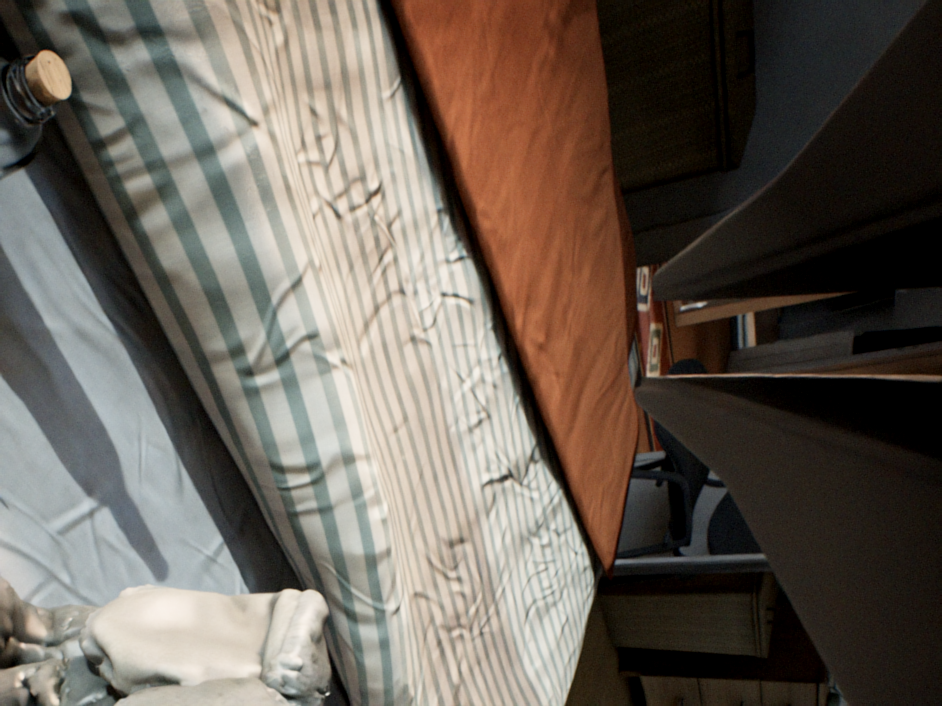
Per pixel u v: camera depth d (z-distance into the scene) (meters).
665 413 0.081
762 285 0.069
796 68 2.039
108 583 0.463
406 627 0.565
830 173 0.053
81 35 0.348
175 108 0.366
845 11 1.920
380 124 0.549
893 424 0.053
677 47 1.756
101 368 0.447
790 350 5.341
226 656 0.305
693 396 0.075
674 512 2.274
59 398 0.426
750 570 2.097
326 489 0.467
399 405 0.596
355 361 0.525
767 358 5.396
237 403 0.450
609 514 1.029
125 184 0.384
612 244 0.946
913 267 0.061
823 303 7.967
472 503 0.722
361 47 0.516
